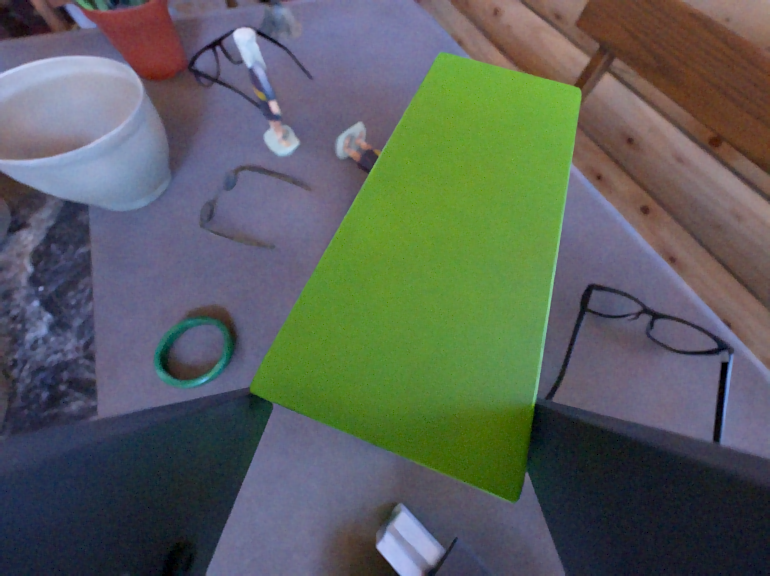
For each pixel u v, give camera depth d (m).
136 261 0.341
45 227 0.353
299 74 0.510
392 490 0.258
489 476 0.074
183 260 0.344
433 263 0.100
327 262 0.098
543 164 0.123
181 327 0.300
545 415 0.078
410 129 0.129
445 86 0.144
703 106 0.526
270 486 0.255
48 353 0.292
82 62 0.329
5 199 0.368
